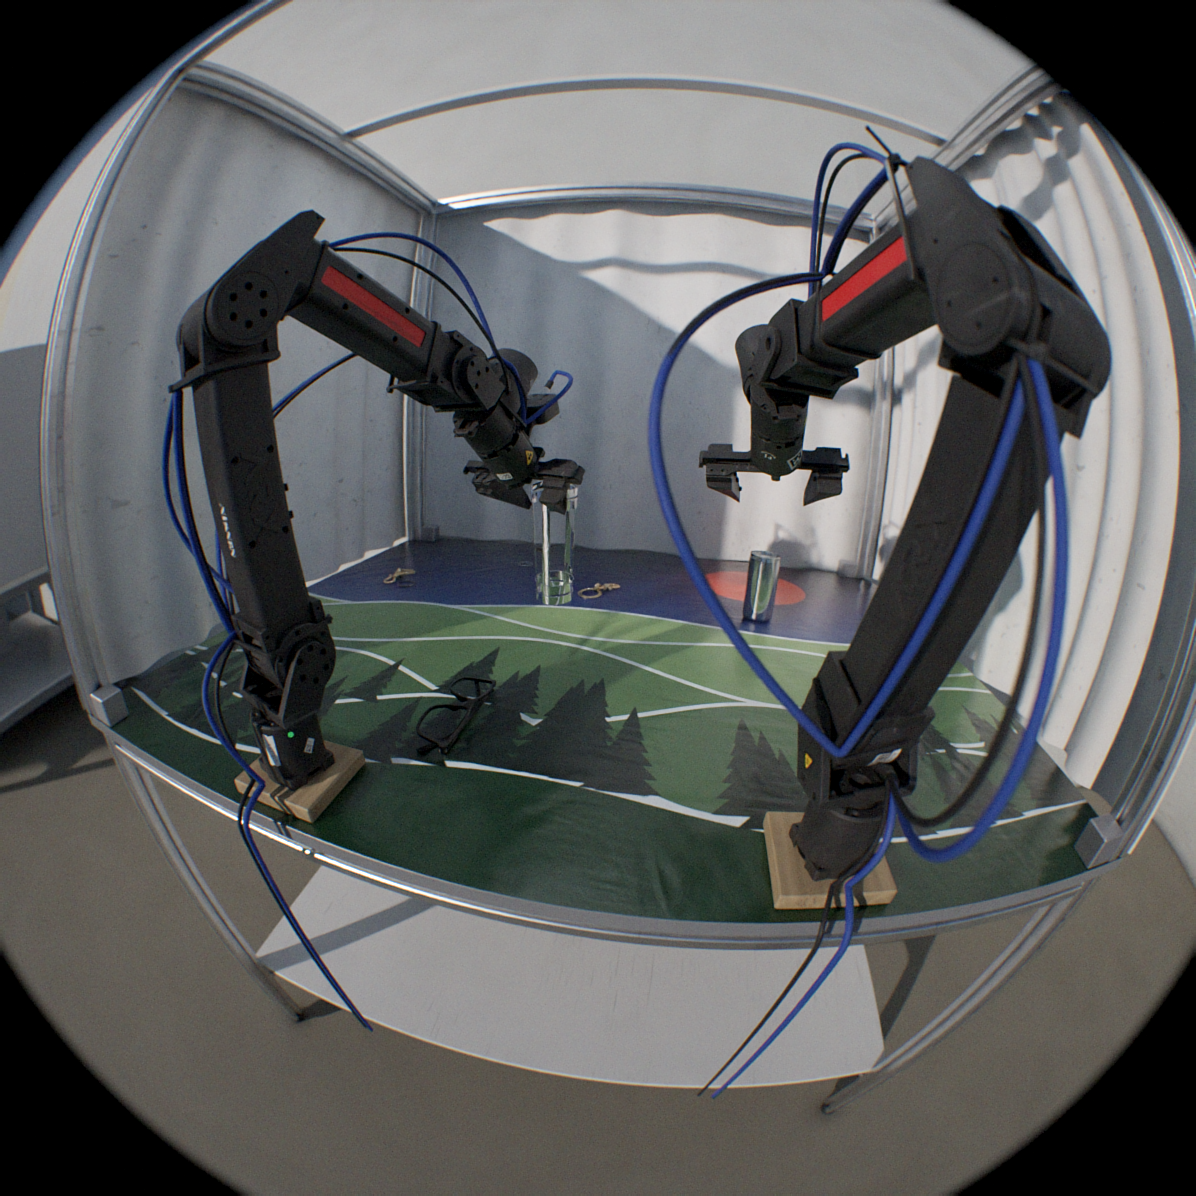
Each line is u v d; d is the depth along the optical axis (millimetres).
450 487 1290
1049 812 319
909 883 286
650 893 303
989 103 226
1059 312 106
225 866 1007
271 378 691
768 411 417
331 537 948
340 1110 463
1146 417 248
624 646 702
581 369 1139
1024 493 164
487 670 612
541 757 452
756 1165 408
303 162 539
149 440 469
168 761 348
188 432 529
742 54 734
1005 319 118
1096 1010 359
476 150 961
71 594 329
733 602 907
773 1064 519
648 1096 611
